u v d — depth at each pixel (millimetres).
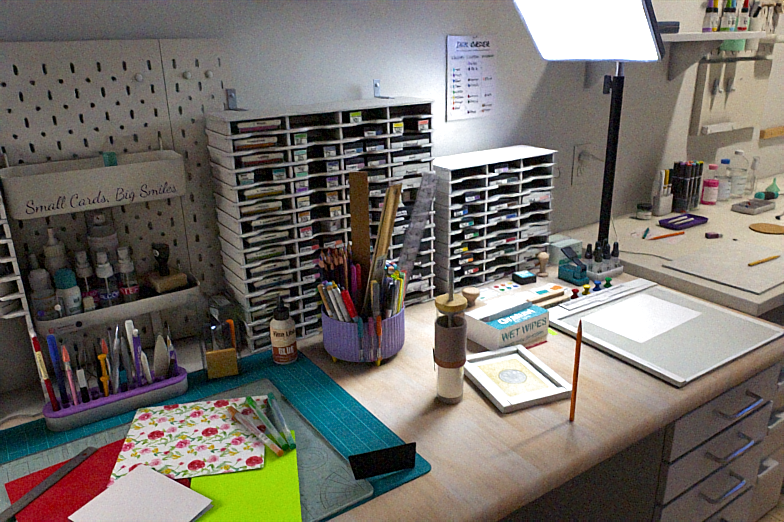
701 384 1052
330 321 1118
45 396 1002
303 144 1126
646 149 1968
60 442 930
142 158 1104
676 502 1156
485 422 962
